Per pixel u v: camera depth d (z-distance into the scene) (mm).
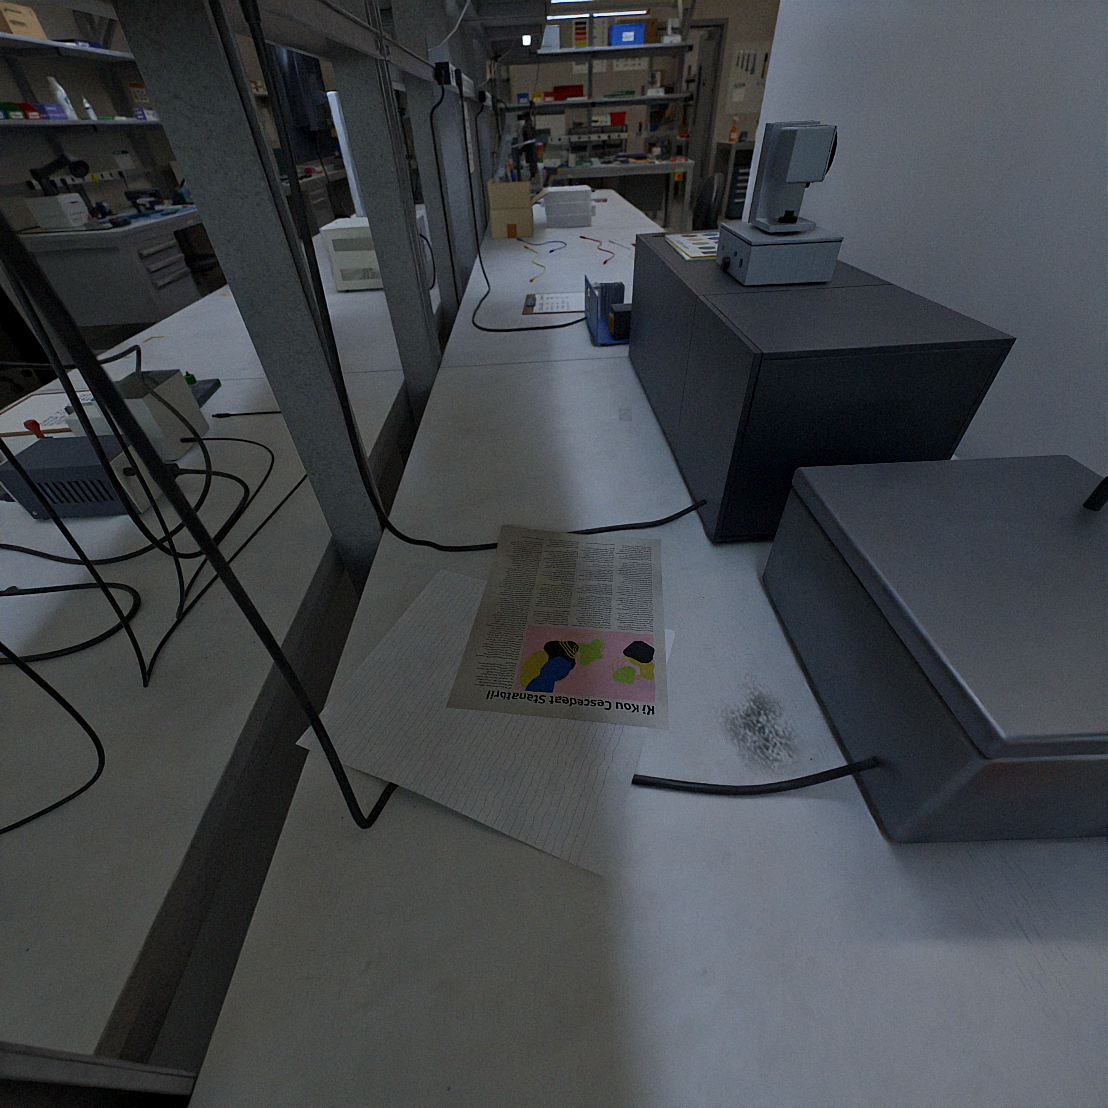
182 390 921
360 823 401
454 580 637
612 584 617
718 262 780
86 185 3453
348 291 1808
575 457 855
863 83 1041
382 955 351
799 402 534
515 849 399
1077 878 367
